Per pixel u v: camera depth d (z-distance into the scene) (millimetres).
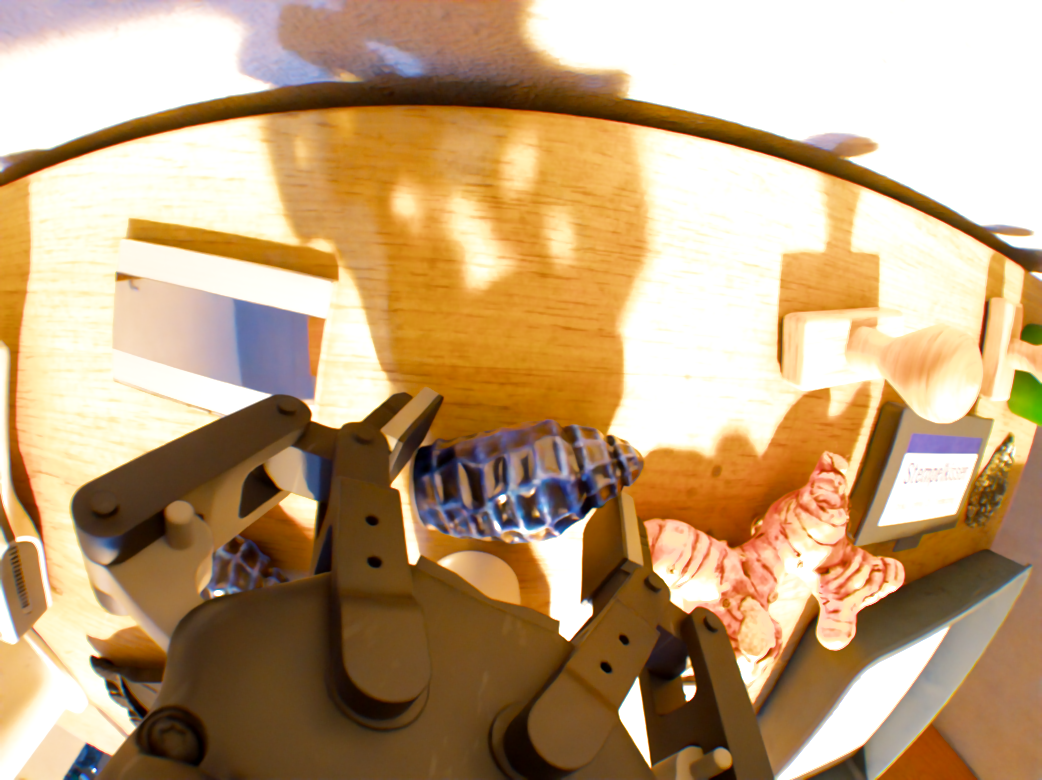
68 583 156
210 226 124
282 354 132
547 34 98
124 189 115
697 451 161
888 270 150
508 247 137
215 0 63
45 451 136
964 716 326
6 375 104
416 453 132
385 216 131
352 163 125
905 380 102
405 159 126
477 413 149
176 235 123
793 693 189
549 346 146
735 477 166
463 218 133
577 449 123
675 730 74
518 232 136
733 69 101
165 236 123
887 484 159
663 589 98
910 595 188
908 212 144
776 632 132
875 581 131
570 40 100
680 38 90
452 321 141
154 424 139
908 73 68
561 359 147
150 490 53
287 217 127
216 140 117
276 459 88
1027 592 302
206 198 122
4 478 111
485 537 124
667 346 149
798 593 191
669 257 141
